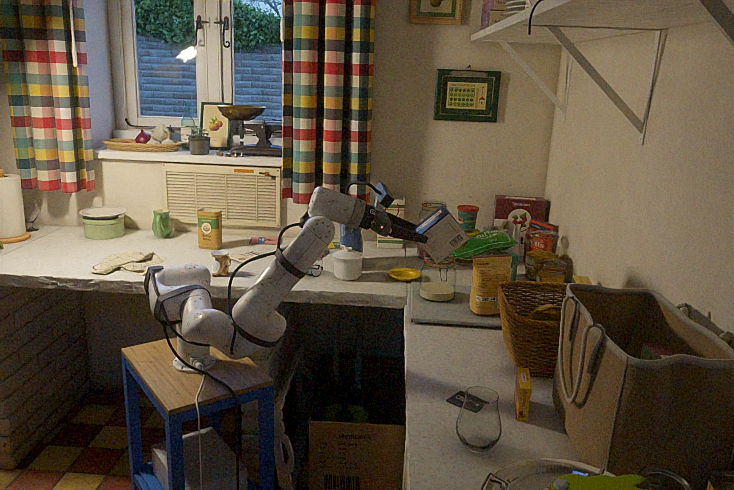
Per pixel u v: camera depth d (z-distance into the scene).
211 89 2.665
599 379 1.056
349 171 2.381
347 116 2.411
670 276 1.337
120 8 2.603
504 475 0.705
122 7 2.606
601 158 1.820
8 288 2.174
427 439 1.195
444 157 2.459
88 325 2.735
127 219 2.595
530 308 1.662
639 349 1.324
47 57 2.333
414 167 2.476
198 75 2.666
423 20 2.311
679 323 1.170
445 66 2.366
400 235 1.555
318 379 2.382
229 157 2.476
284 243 2.478
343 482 2.160
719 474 0.949
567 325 1.226
